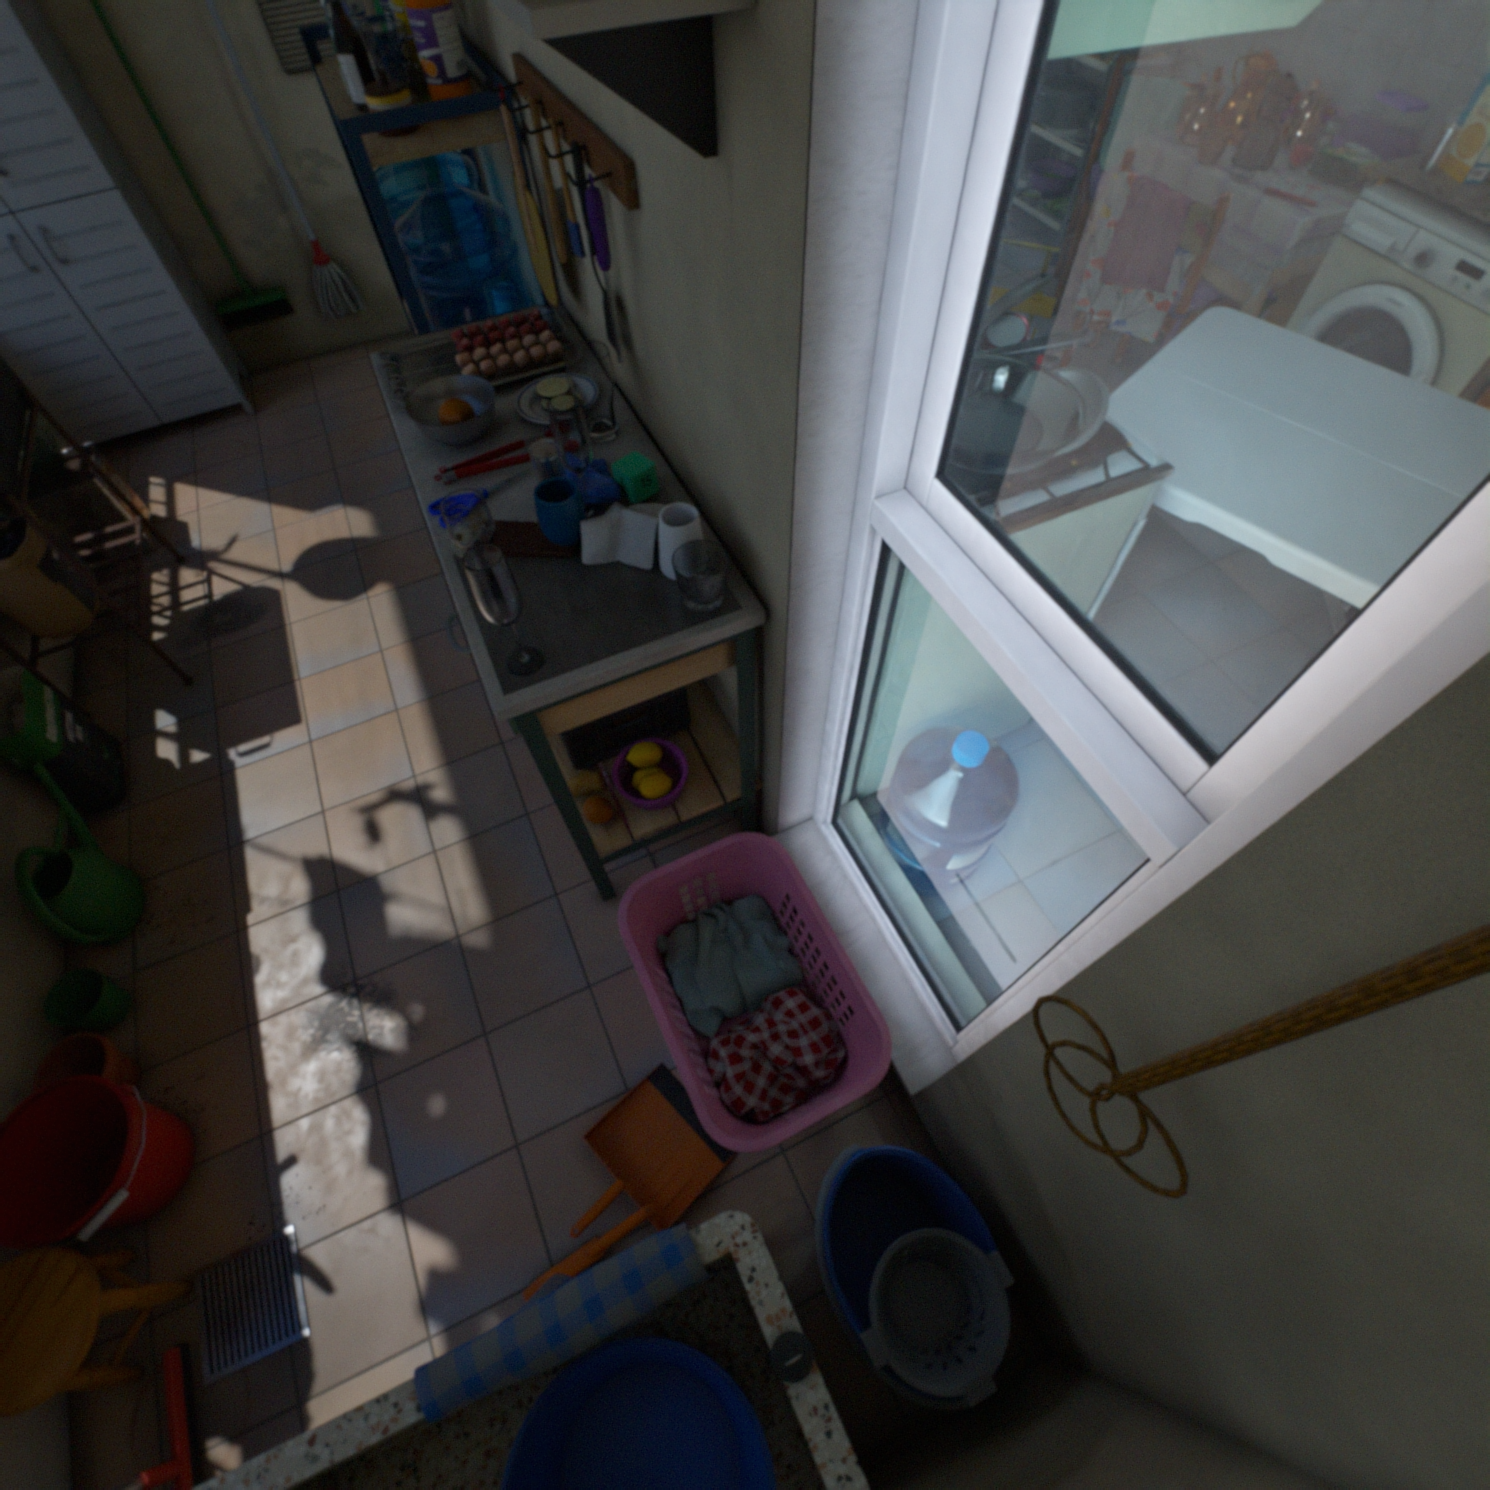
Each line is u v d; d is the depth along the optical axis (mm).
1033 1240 1174
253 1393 1304
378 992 1702
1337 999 385
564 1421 846
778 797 1630
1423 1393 504
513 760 2041
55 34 2150
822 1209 1256
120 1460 1247
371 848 1902
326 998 1695
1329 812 417
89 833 1813
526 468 1390
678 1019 1531
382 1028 1659
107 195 2248
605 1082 1595
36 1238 1261
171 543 2542
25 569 1831
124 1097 1352
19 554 1806
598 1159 1515
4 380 1836
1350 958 439
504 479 1374
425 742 2077
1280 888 470
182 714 2140
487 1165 1509
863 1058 1461
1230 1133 608
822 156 641
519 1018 1671
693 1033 1632
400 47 1409
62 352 2498
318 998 1695
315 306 3047
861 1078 1393
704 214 866
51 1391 1100
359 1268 1412
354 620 2330
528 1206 1469
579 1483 836
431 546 2508
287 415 2943
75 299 2406
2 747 1691
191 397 2788
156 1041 1643
